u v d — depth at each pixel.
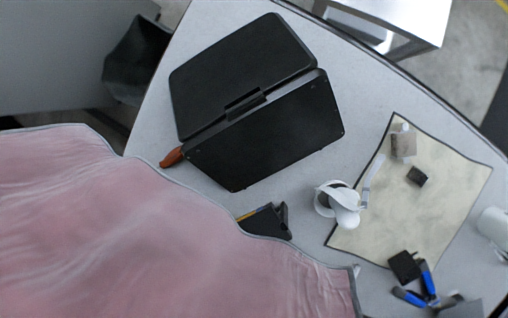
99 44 0.881
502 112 1.130
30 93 0.654
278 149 0.427
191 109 0.393
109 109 1.311
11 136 0.123
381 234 0.502
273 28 0.400
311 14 0.436
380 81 0.447
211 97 0.387
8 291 0.057
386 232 0.500
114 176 0.166
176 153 0.477
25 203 0.095
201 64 0.430
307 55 0.351
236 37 0.425
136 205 0.160
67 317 0.065
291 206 0.506
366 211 0.495
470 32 1.073
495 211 0.442
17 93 0.597
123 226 0.131
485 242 0.490
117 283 0.091
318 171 0.488
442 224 0.488
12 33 0.478
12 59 0.521
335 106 0.388
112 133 1.337
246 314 0.120
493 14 1.031
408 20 0.583
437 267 0.511
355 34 0.977
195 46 0.461
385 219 0.495
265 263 0.172
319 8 0.694
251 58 0.389
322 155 0.482
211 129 0.364
